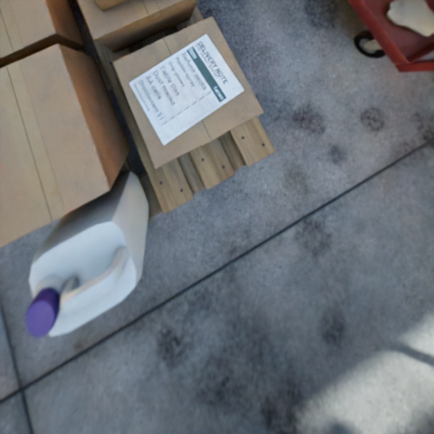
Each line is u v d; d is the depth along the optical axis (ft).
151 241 2.266
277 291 2.162
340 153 2.440
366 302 2.136
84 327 2.111
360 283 2.171
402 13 2.230
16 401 1.994
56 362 2.054
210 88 1.652
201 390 2.000
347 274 2.188
